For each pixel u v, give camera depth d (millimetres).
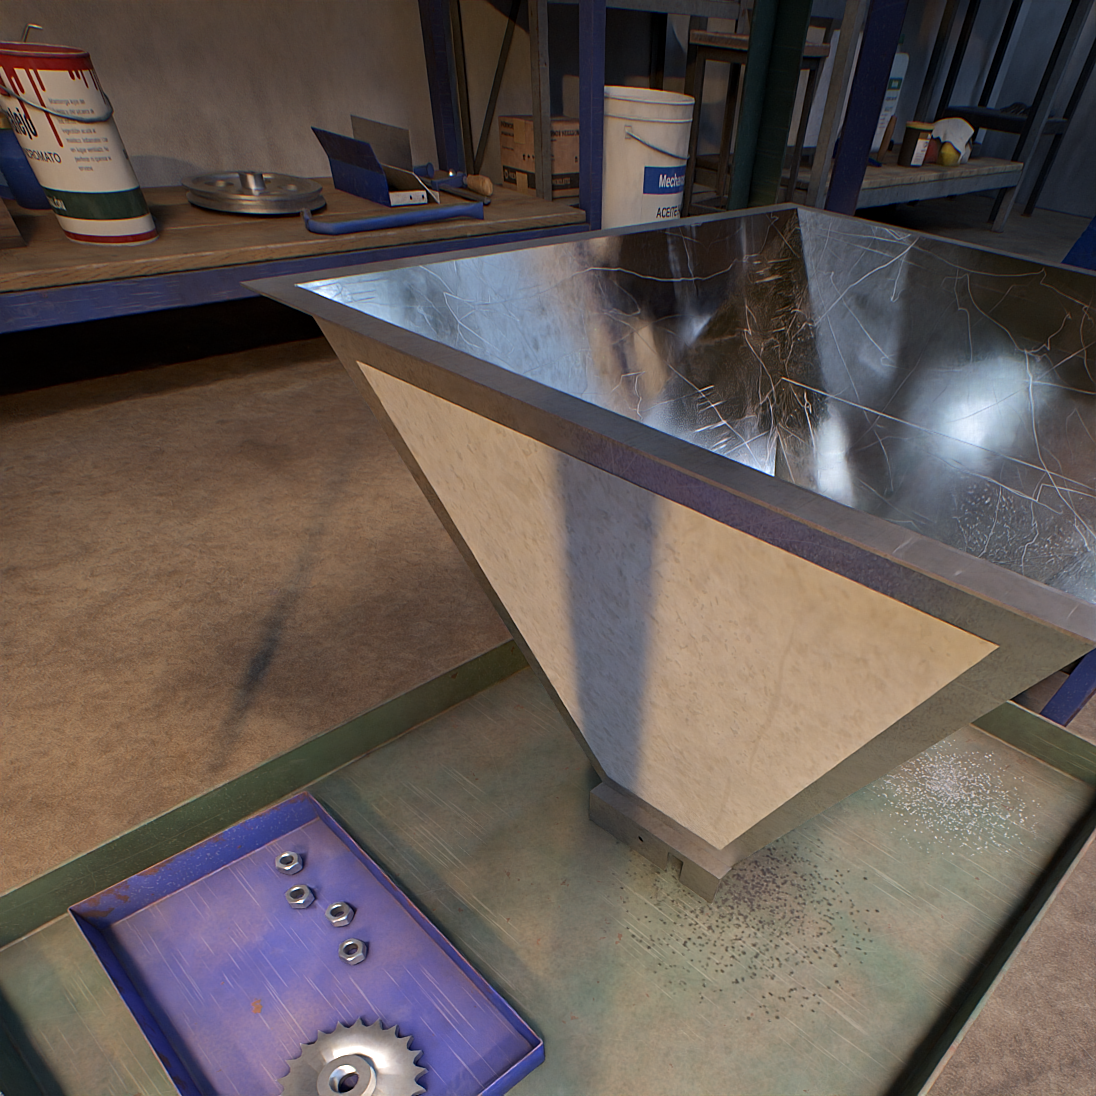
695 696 282
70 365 1276
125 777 654
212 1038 371
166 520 954
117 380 1247
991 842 504
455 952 386
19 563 864
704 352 395
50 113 931
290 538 946
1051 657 156
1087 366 361
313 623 828
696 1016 401
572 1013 397
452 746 528
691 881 450
